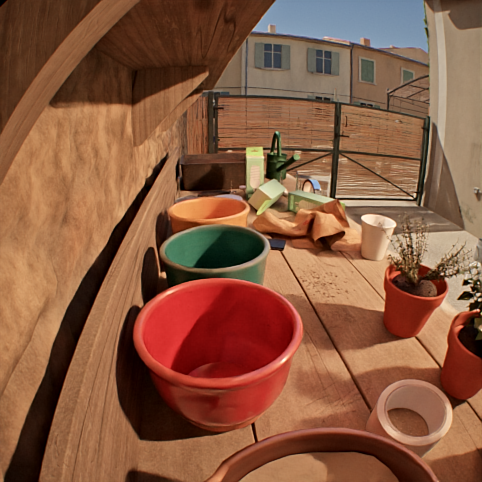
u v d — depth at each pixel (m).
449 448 0.237
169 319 0.352
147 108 0.588
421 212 3.996
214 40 0.357
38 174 0.220
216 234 0.549
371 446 0.190
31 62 0.058
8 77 0.057
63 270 0.288
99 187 0.402
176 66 0.558
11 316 0.168
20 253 0.193
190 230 0.528
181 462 0.259
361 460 0.188
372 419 0.277
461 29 2.472
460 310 1.826
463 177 3.306
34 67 0.059
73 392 0.164
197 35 0.325
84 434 0.150
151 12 0.218
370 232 0.667
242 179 1.273
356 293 0.571
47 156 0.232
